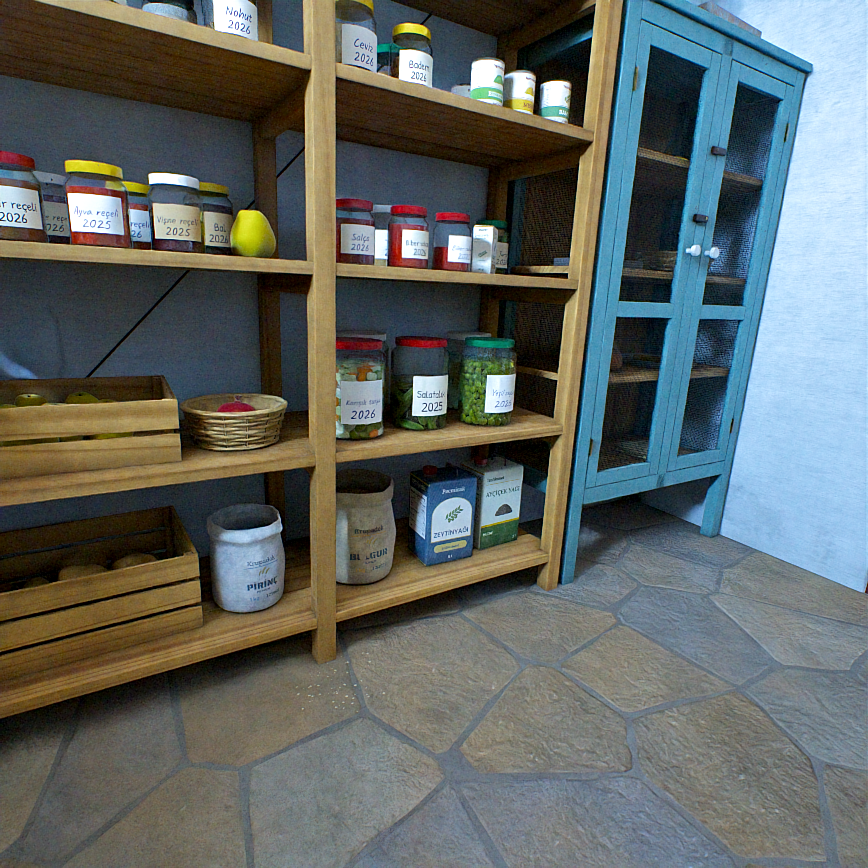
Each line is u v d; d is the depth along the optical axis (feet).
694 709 3.892
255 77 3.304
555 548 5.246
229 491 4.908
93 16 2.617
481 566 4.940
